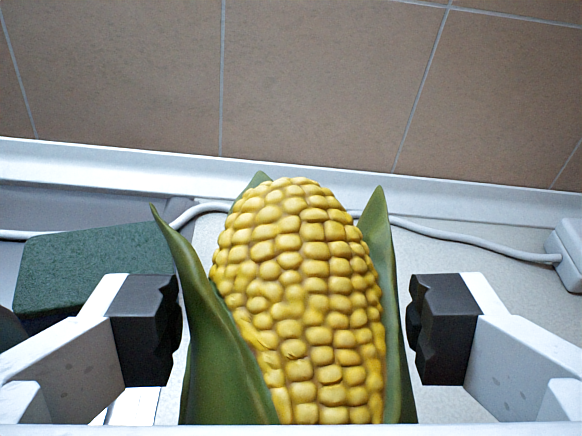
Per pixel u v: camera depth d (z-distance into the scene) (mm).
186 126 374
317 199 102
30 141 378
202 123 373
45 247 298
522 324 80
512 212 423
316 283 91
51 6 307
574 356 72
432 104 363
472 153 396
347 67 341
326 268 93
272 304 89
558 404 63
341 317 90
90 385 82
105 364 84
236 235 98
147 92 353
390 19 317
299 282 91
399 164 404
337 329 89
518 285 368
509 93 357
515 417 80
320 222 99
